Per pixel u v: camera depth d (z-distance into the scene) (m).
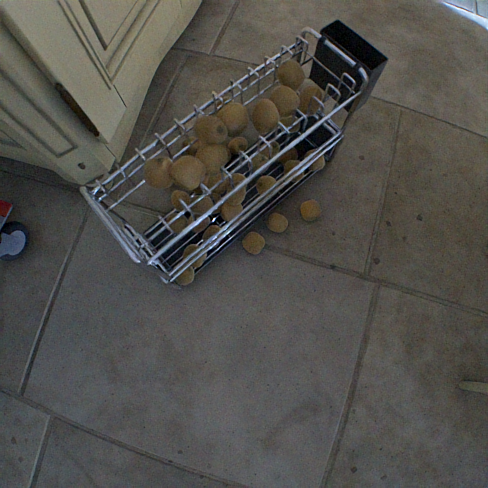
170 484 0.616
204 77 0.822
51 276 0.709
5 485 0.606
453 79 0.828
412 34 0.863
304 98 0.481
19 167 0.771
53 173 0.765
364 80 0.464
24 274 0.710
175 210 0.701
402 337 0.679
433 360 0.667
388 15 0.879
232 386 0.659
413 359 0.668
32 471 0.616
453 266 0.711
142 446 0.632
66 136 0.519
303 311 0.692
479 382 0.619
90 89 0.496
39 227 0.734
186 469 0.626
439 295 0.697
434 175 0.760
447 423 0.637
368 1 0.892
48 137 0.501
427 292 0.699
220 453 0.630
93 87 0.501
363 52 0.489
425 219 0.736
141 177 0.760
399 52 0.845
